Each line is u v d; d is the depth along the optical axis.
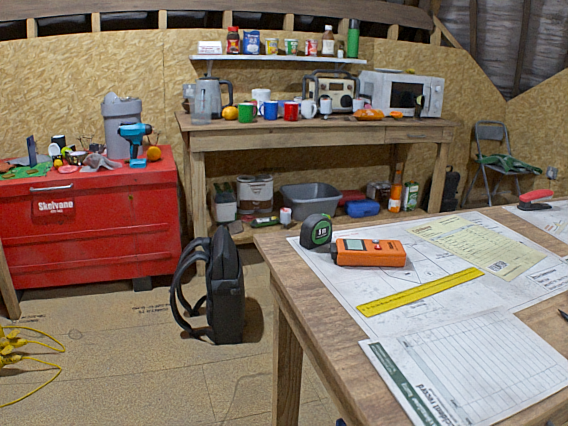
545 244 0.918
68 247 1.856
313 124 2.100
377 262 0.797
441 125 2.371
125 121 2.007
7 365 1.437
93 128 2.287
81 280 1.938
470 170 3.386
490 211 1.123
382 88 2.367
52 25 2.301
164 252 2.033
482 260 0.834
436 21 2.772
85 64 2.136
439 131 2.400
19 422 1.182
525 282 0.747
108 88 2.234
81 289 2.046
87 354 1.584
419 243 0.910
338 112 2.503
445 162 2.532
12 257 1.768
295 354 1.004
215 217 2.363
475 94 3.114
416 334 0.599
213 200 2.380
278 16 2.762
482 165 3.111
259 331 1.827
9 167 1.817
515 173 2.935
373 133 2.254
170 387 1.464
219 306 1.642
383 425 0.441
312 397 1.458
